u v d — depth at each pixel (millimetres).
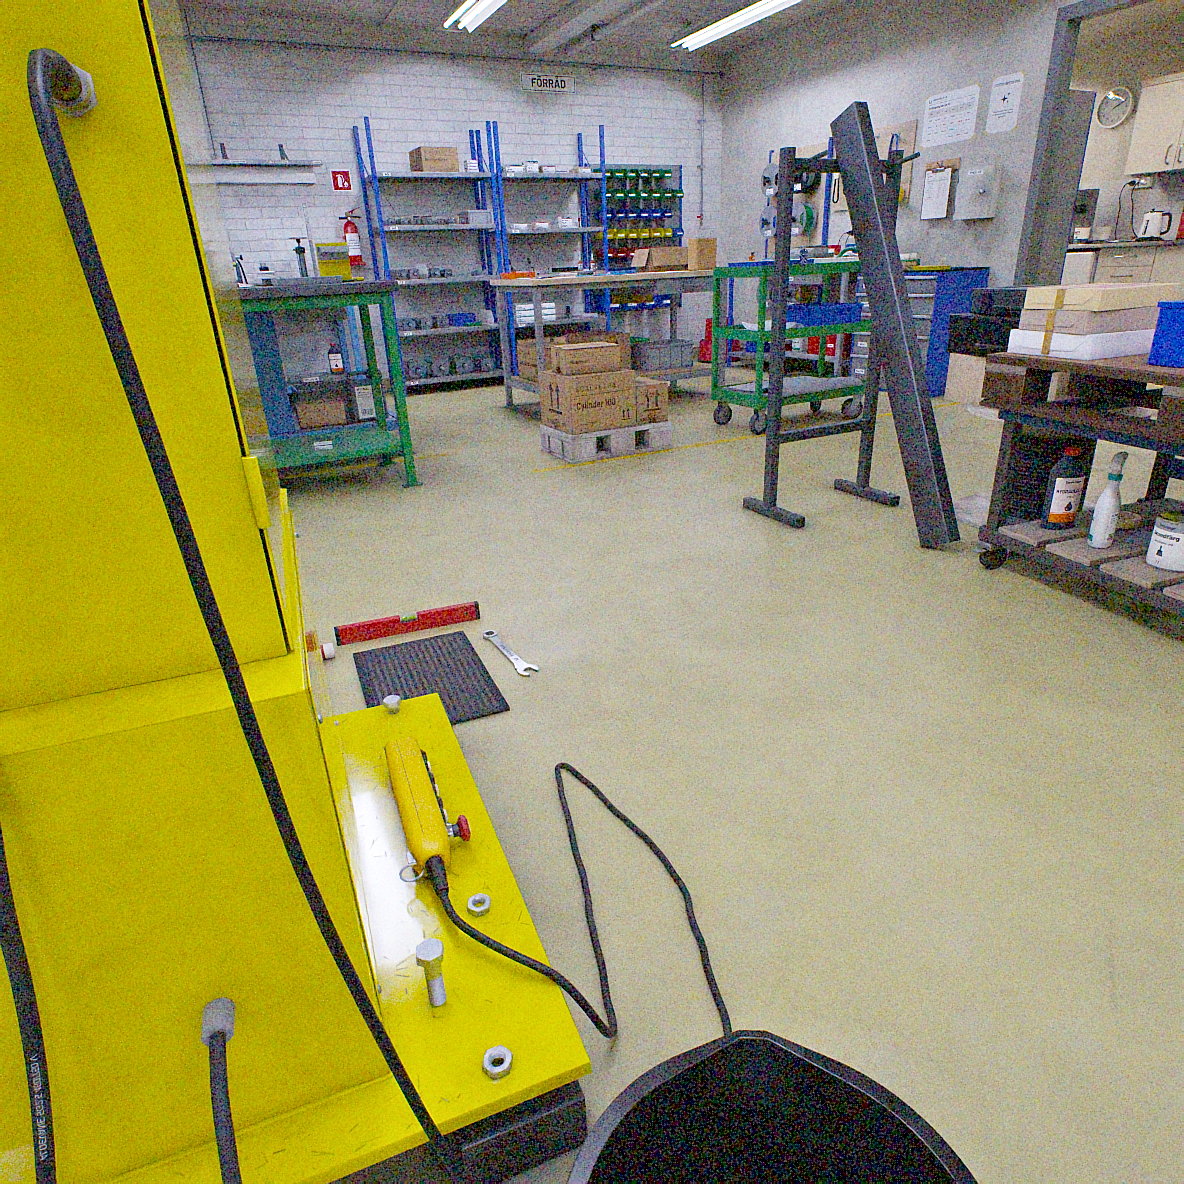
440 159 5776
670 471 3666
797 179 6187
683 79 6815
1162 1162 836
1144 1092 905
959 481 3302
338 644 2084
